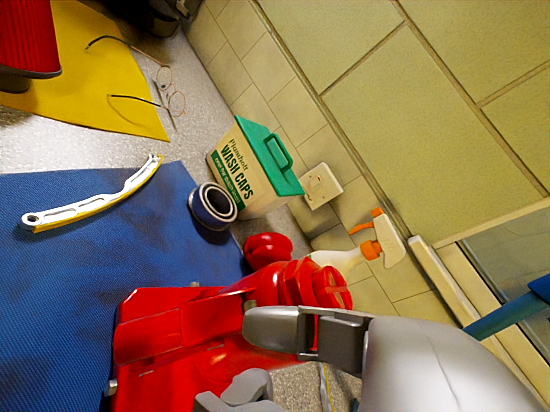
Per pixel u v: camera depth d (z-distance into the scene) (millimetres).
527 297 250
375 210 419
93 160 312
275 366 226
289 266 242
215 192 433
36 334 199
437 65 502
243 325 139
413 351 65
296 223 669
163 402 223
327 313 134
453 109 497
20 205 234
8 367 182
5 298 197
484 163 486
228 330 168
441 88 502
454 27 483
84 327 221
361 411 58
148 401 215
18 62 249
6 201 228
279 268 246
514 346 597
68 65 362
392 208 572
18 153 256
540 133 450
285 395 348
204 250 373
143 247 301
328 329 122
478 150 488
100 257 260
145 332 157
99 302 239
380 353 68
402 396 53
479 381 54
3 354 184
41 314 206
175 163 424
